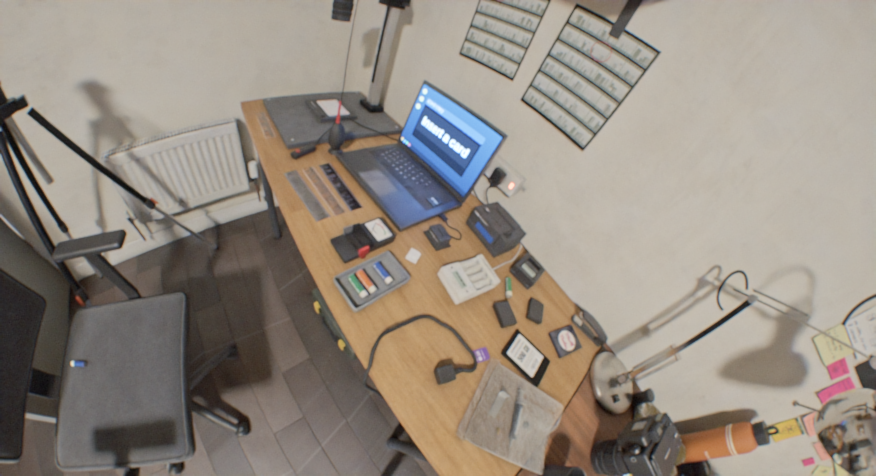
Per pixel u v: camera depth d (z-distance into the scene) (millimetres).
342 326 410
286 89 936
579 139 462
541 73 461
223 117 844
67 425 255
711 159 281
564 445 373
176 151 736
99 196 640
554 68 435
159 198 804
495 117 601
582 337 539
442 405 372
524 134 560
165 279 946
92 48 325
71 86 341
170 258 1010
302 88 979
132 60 449
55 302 561
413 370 393
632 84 337
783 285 222
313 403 905
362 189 605
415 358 406
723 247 305
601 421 419
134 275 886
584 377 475
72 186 523
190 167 824
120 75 450
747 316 285
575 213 537
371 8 751
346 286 443
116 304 474
